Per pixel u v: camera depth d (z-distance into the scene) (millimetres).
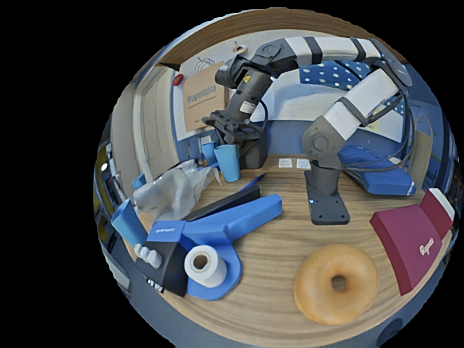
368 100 108
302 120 435
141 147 571
